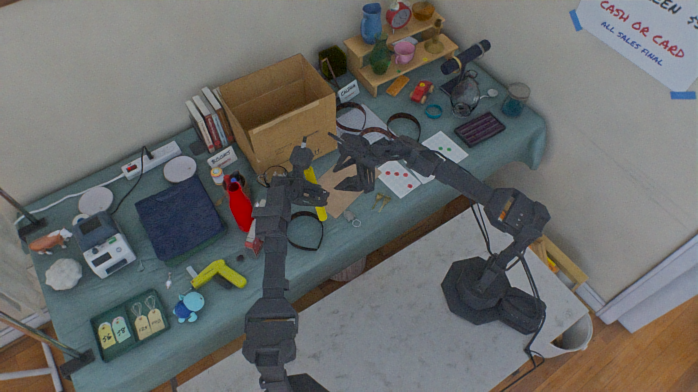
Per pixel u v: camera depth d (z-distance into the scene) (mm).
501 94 1863
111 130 1588
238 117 1626
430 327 1301
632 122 1483
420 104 1832
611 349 2013
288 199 1012
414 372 1233
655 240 1632
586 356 1997
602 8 1377
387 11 1789
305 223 1528
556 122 1763
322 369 1238
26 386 1932
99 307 1367
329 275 1590
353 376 1228
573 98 1639
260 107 1651
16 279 1098
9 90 1291
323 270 1520
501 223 975
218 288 1401
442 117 1792
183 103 1689
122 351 1274
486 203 1005
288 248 1476
